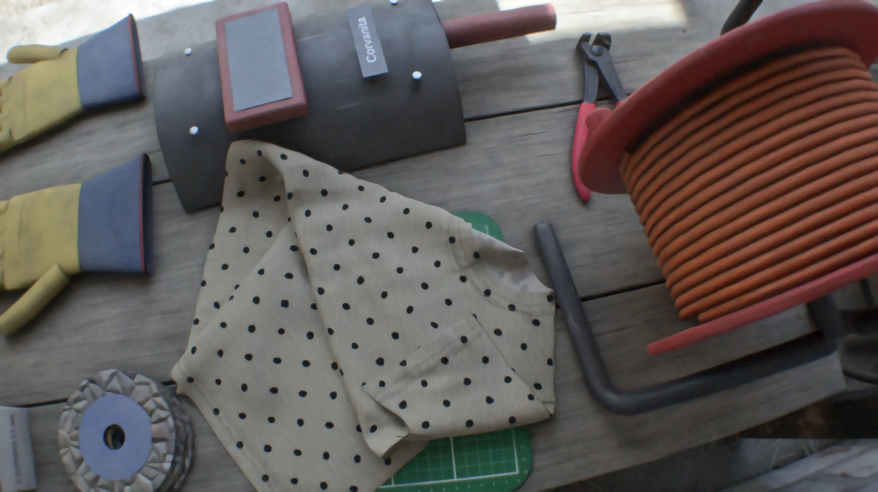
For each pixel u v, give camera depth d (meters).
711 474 0.624
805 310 0.463
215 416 0.425
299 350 0.441
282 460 0.417
